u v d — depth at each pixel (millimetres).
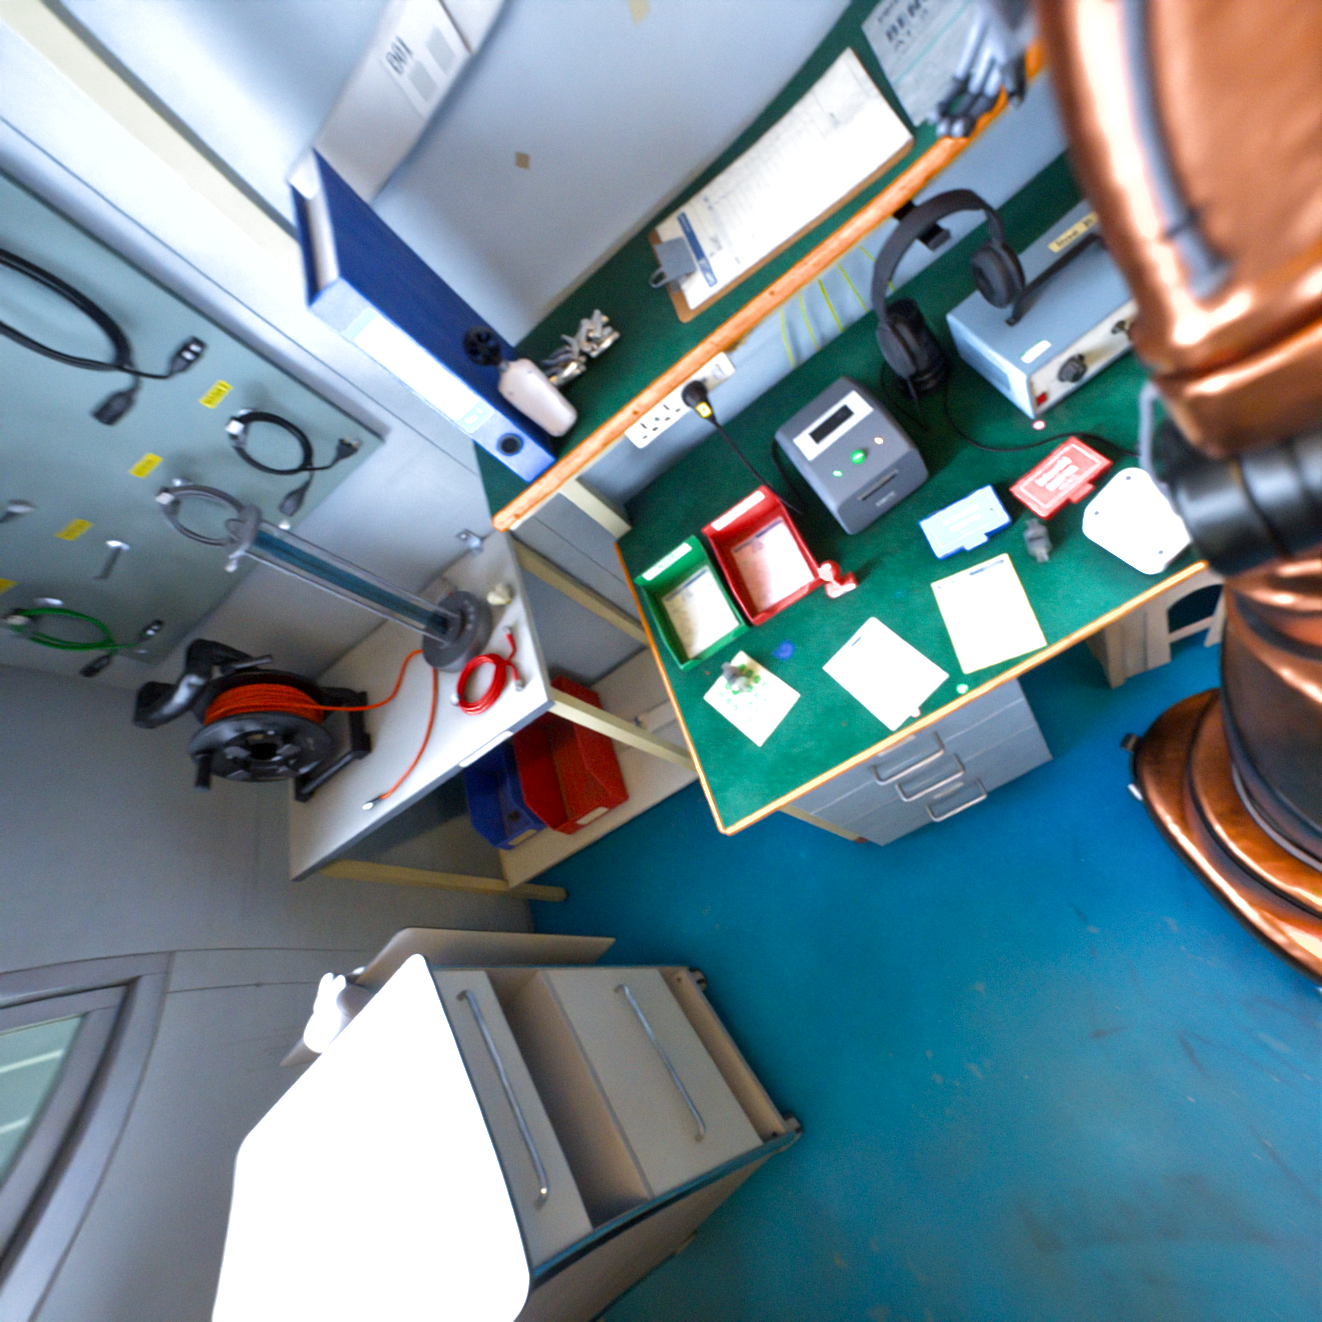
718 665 1150
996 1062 1347
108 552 1182
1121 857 1353
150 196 886
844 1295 1365
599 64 895
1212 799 909
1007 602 932
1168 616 1450
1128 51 282
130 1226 1111
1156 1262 1188
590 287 1029
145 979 1220
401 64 834
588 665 1894
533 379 862
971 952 1435
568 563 1563
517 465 913
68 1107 1135
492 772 1985
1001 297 841
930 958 1472
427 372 778
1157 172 292
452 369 789
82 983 1171
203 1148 1178
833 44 903
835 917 1606
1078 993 1316
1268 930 1025
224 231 914
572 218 1011
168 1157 1151
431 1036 978
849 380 1057
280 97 849
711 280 873
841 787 1164
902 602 1013
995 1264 1268
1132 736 1290
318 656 1547
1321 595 413
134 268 915
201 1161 1172
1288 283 304
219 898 1366
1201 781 921
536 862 1816
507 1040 1059
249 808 1520
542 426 912
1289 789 566
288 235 831
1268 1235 1152
